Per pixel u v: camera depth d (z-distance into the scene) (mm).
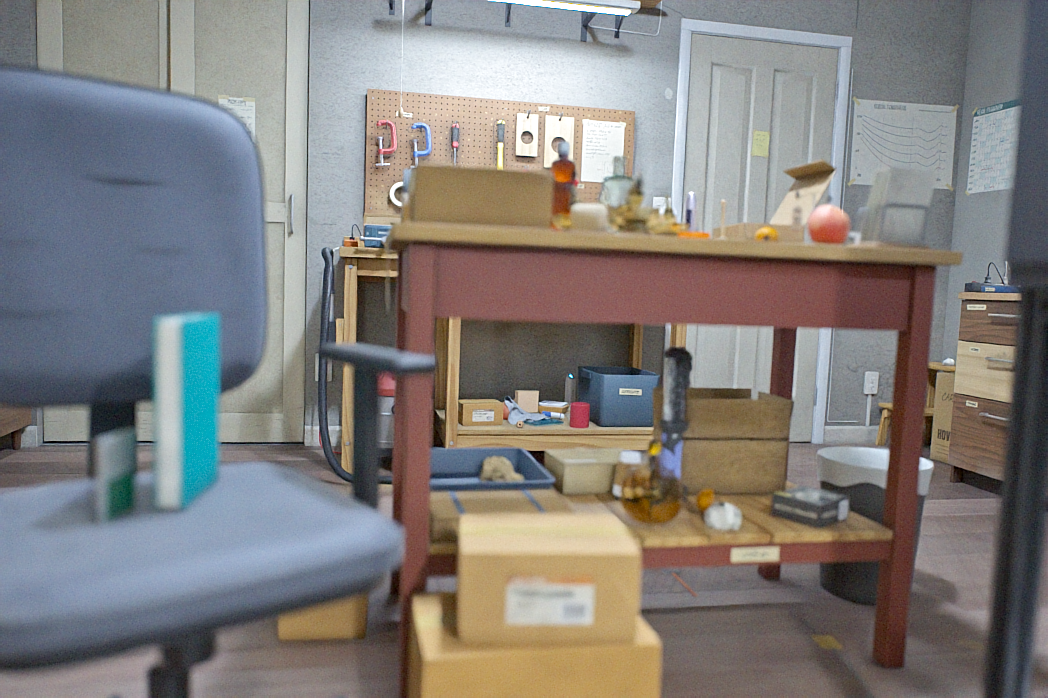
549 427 3194
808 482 3198
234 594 789
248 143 1247
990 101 3869
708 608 1888
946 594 2035
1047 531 2631
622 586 1171
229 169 1216
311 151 3435
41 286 1054
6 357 1028
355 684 1474
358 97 3453
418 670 1190
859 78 3917
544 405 3519
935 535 2541
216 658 1554
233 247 1219
